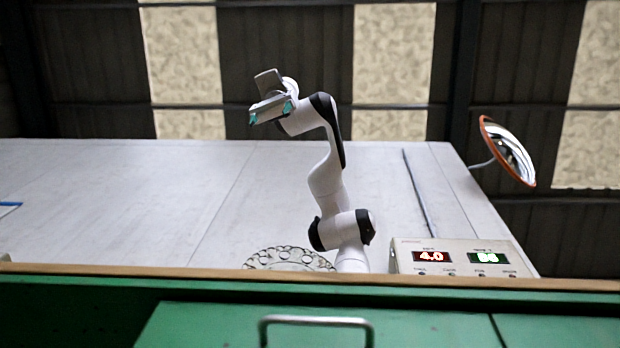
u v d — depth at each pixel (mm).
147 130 5992
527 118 5539
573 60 5243
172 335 485
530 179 2107
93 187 2229
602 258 6103
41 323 586
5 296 567
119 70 5729
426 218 1841
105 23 5510
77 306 566
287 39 5409
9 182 2307
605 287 518
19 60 5222
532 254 6163
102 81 5782
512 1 4924
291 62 5502
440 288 530
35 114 5612
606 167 5687
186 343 474
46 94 5705
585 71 5303
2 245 1725
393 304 525
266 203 2028
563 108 5281
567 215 5929
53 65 5747
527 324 492
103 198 2107
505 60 5301
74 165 2521
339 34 5371
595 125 5514
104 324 578
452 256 1355
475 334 479
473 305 517
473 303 515
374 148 2705
